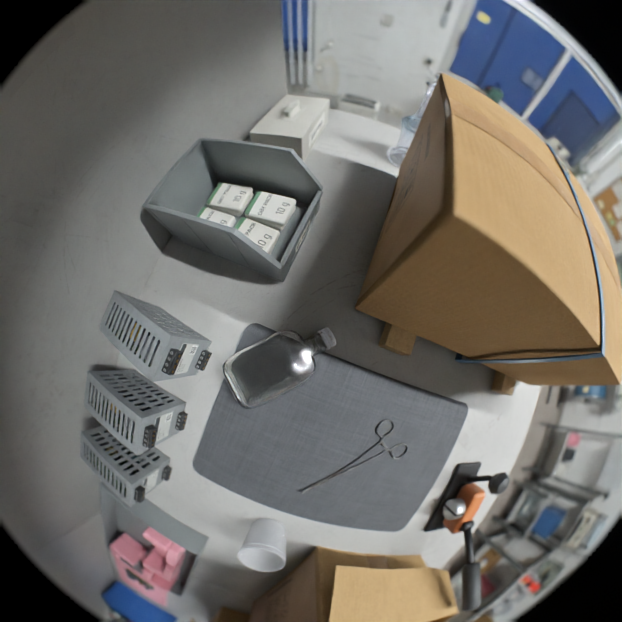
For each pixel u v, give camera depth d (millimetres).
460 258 98
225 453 267
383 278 176
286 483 257
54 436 133
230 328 312
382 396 288
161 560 154
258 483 256
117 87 91
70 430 174
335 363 299
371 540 225
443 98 124
